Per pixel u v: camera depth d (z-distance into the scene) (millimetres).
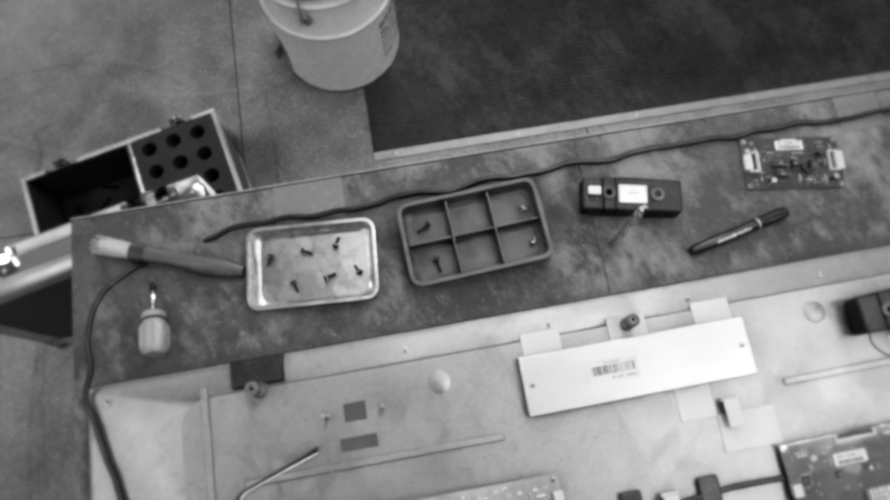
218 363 732
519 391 685
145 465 672
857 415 684
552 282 765
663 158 810
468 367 691
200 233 773
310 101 1686
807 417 682
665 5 1782
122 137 1650
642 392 676
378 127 1667
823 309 713
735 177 805
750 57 1742
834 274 741
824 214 793
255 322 746
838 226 789
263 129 1663
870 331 678
